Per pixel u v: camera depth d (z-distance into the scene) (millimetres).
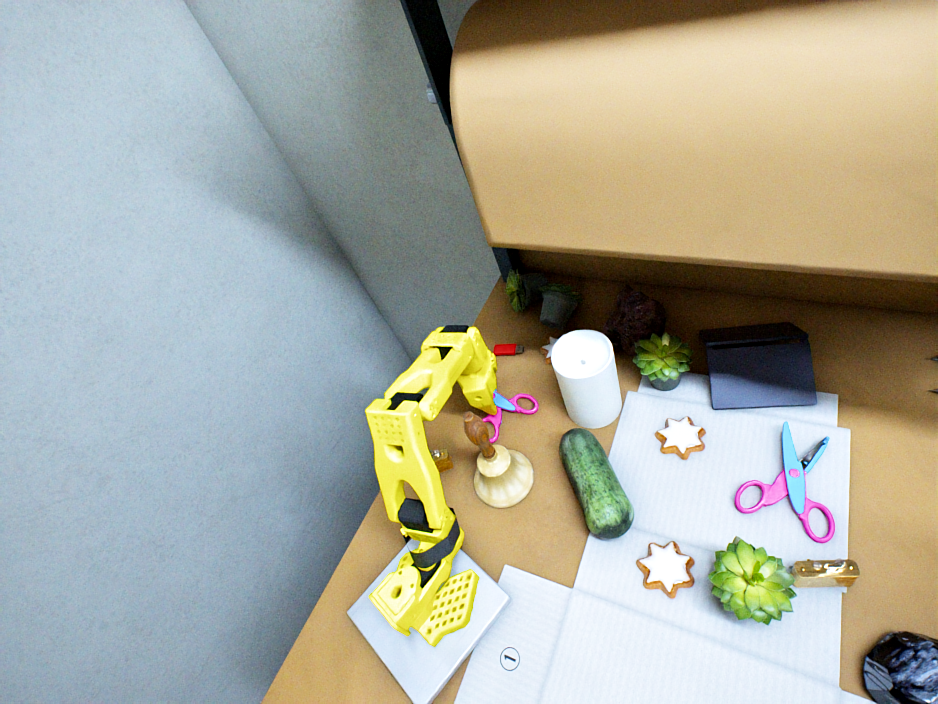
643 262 797
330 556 1346
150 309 860
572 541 612
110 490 850
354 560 683
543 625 562
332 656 613
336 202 1074
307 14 746
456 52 415
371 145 899
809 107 306
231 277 979
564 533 621
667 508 600
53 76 702
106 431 831
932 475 541
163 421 909
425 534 547
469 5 635
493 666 552
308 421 1207
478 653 565
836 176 323
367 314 1324
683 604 534
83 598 840
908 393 600
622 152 378
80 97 731
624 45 347
